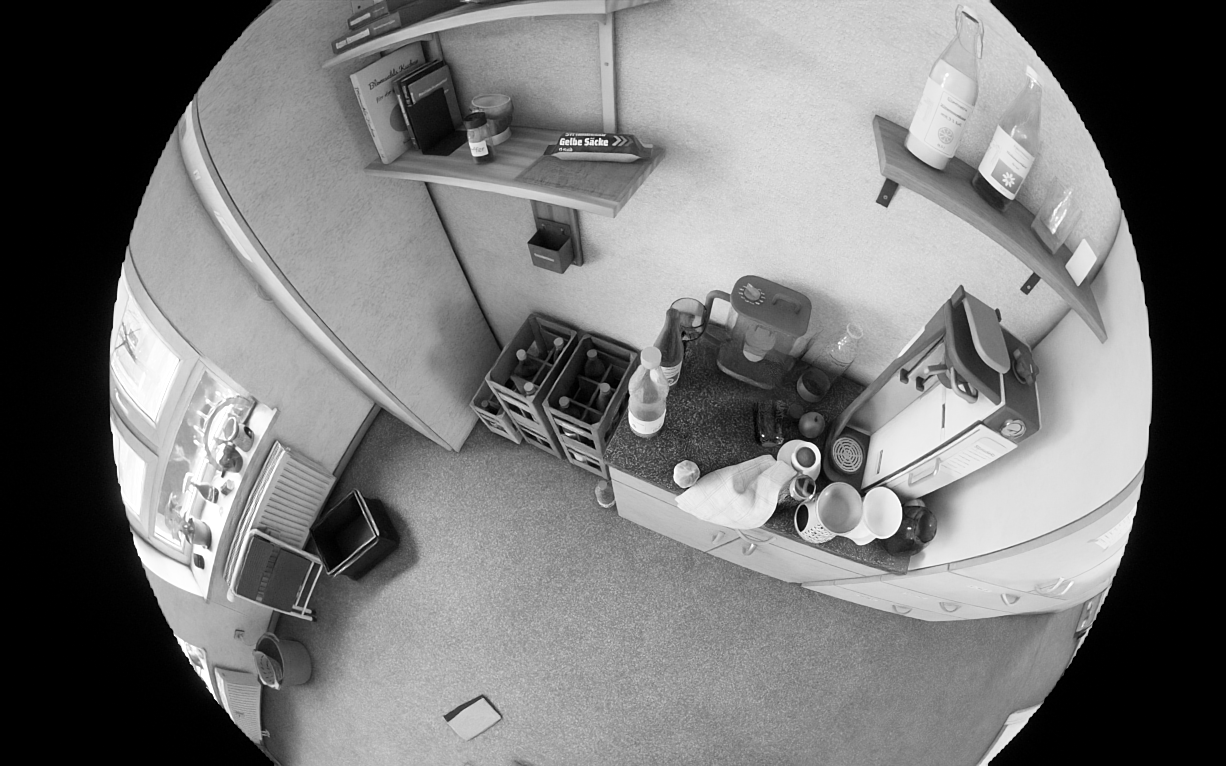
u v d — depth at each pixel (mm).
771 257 786
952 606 876
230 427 1043
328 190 701
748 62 461
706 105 561
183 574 663
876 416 779
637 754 1138
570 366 1325
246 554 998
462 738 1128
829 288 775
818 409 919
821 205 626
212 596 794
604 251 1004
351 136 681
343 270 860
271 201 554
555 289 1251
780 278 822
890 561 728
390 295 1073
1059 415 407
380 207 891
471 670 1310
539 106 682
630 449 877
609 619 1451
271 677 915
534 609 1465
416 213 1033
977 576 569
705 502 815
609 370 1434
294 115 488
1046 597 503
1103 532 208
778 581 1509
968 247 509
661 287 1030
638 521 1499
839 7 308
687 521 1107
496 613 1448
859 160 514
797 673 1294
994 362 363
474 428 1860
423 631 1378
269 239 594
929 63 302
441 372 1475
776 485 771
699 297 998
